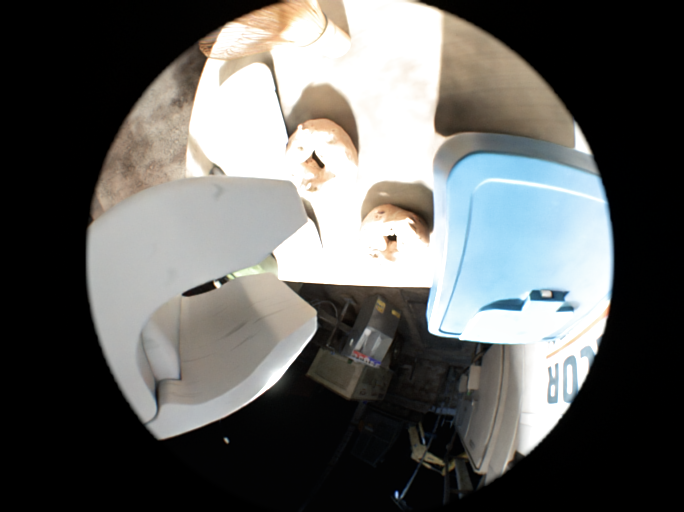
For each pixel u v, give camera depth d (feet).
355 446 9.865
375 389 7.724
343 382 6.558
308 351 11.758
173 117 1.122
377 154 0.440
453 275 0.169
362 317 6.268
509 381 1.421
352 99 0.326
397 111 0.315
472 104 0.208
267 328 0.199
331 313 11.320
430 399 10.045
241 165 0.681
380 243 0.623
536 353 0.935
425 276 0.759
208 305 0.239
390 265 0.672
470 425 2.177
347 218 0.699
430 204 0.490
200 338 0.165
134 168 0.881
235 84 0.256
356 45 0.183
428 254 0.652
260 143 0.535
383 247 0.642
